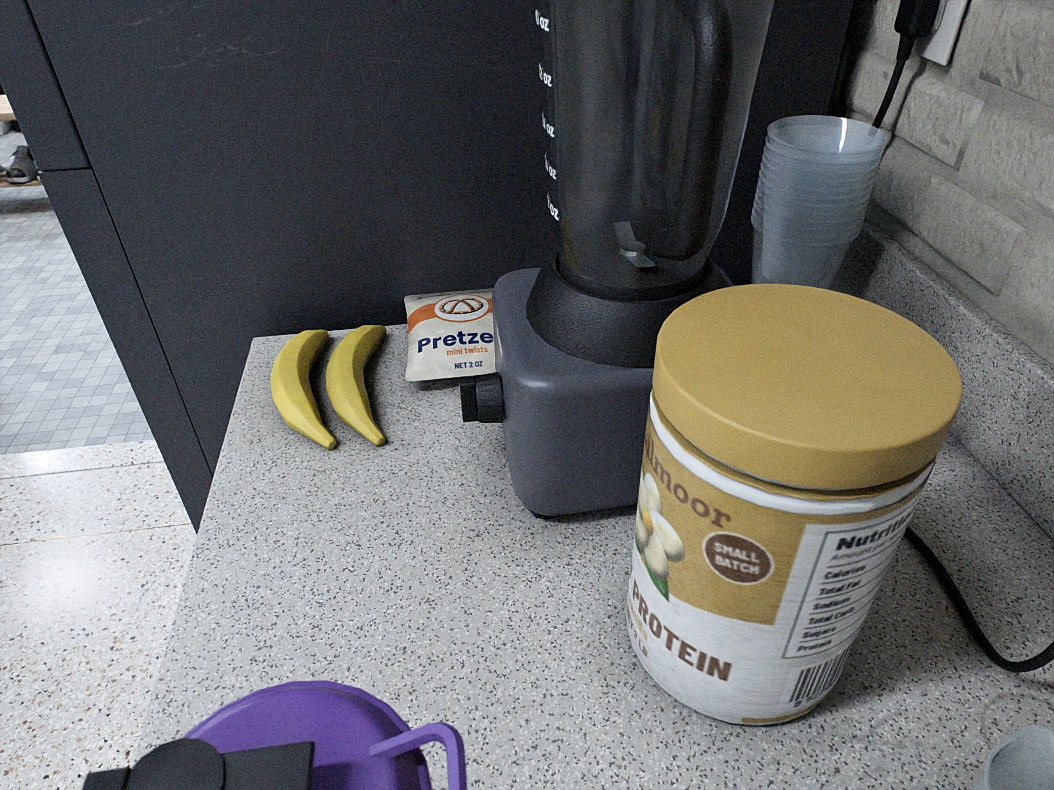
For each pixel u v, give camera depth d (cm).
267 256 74.0
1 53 60.0
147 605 159.0
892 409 30.3
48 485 189.5
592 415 47.7
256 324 78.5
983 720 41.9
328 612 48.6
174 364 80.1
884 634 46.5
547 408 46.9
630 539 53.1
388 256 75.8
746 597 34.9
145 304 75.5
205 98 64.2
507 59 65.8
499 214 74.7
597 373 46.8
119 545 172.8
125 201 68.7
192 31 61.0
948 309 60.4
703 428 31.2
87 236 70.2
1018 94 54.1
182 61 62.2
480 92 67.2
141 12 59.7
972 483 57.0
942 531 53.2
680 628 39.0
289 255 74.2
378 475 59.0
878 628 46.8
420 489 57.6
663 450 34.6
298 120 66.4
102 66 61.6
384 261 76.1
